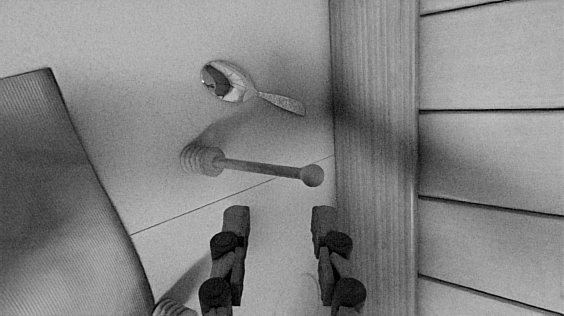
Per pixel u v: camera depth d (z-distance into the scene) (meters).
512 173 0.313
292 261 0.357
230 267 0.152
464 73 0.320
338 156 0.401
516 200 0.315
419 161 0.362
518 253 0.323
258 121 0.302
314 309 0.397
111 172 0.208
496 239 0.332
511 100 0.302
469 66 0.316
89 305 0.203
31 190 0.176
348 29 0.361
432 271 0.379
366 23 0.348
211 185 0.267
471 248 0.348
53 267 0.187
